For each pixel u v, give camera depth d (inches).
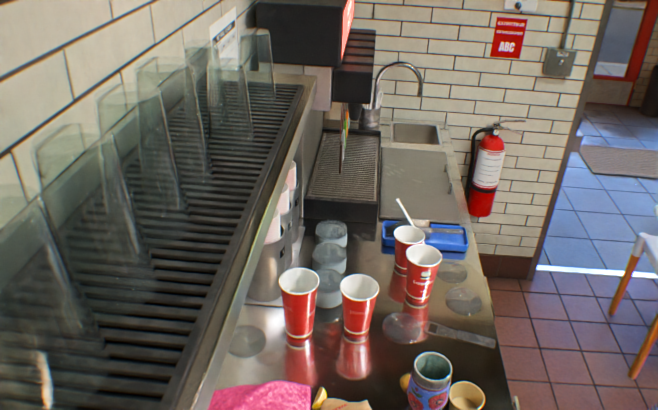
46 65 21.03
